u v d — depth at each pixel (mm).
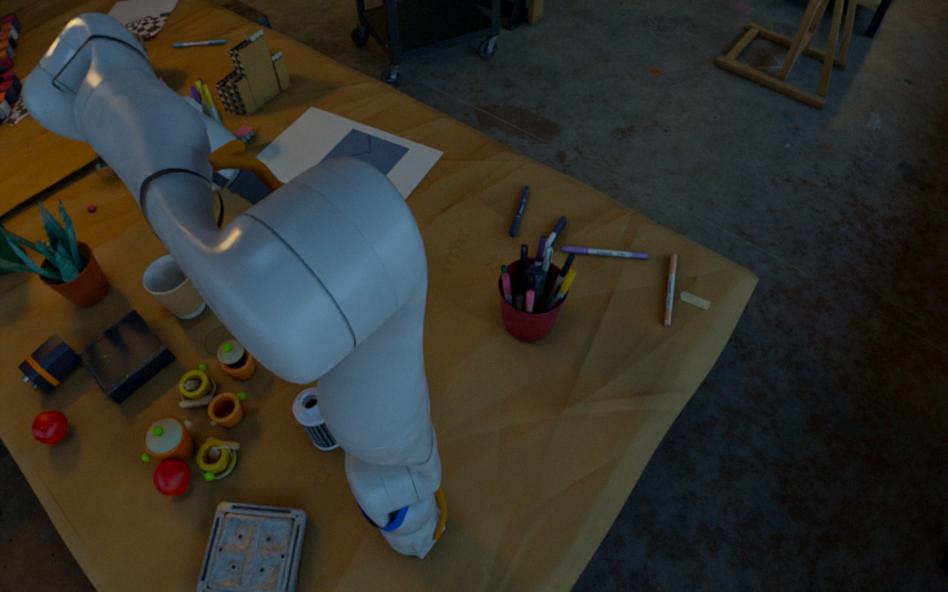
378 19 3194
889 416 1884
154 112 338
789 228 2426
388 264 273
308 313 252
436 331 1099
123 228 1288
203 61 1711
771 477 1780
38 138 1518
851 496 1725
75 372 1058
